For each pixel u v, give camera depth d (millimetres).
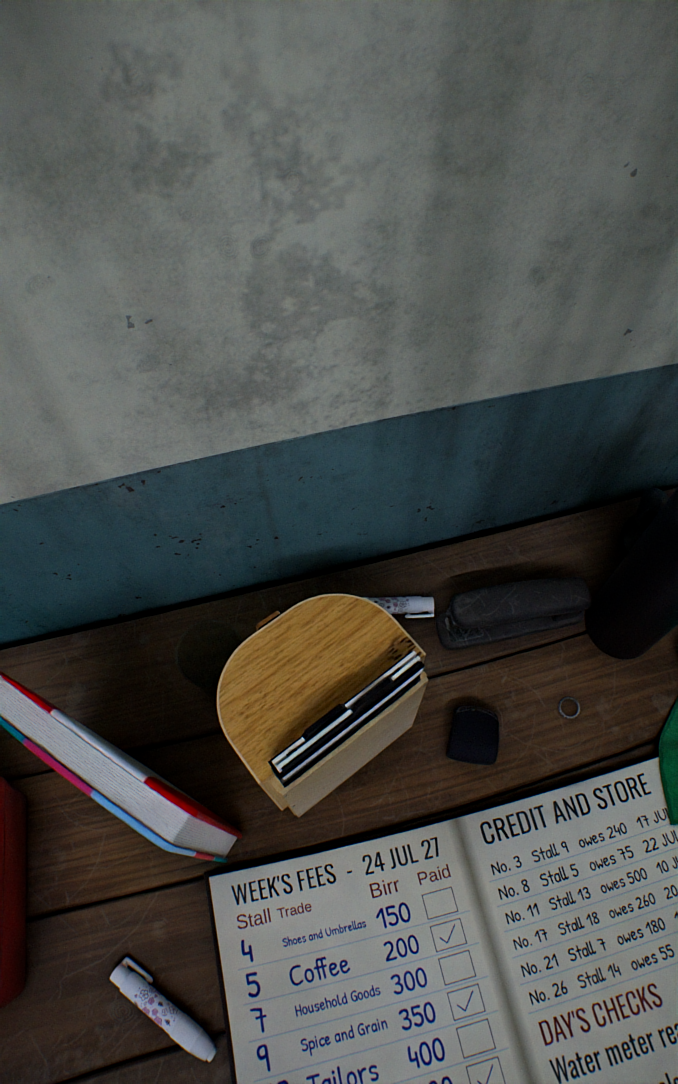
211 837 419
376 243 359
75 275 321
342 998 440
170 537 552
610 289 440
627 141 339
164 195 299
